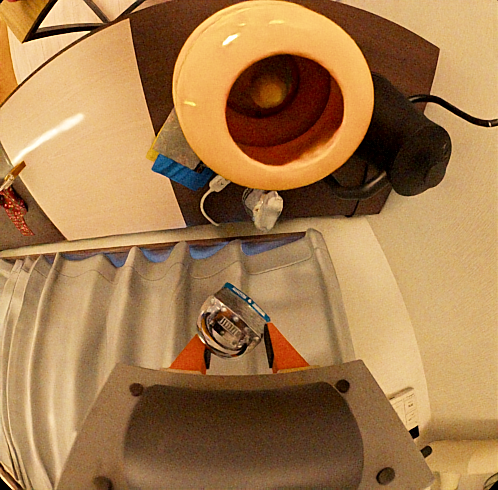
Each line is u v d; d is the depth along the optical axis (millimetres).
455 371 182
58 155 248
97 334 370
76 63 141
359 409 50
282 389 51
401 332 329
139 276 439
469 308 186
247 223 527
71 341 307
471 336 169
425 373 259
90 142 252
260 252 524
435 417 181
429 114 228
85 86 176
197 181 350
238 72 86
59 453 134
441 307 254
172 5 122
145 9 116
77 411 217
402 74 191
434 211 274
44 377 250
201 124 110
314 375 70
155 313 414
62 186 302
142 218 411
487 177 143
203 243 477
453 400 158
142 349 361
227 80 89
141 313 406
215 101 98
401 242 383
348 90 93
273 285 437
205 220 437
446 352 218
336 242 482
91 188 325
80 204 350
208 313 131
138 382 61
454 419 132
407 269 363
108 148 270
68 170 279
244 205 384
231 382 68
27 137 191
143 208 389
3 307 320
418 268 327
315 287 388
